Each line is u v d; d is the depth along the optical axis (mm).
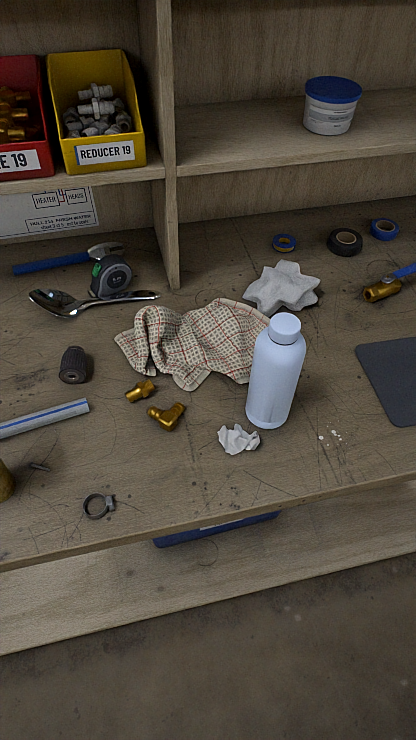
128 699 1277
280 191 1098
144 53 771
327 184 1113
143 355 807
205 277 988
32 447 735
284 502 695
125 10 768
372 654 1355
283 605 1429
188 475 712
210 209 1092
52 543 646
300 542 1348
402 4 855
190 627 1387
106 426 761
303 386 819
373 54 910
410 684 1312
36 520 665
